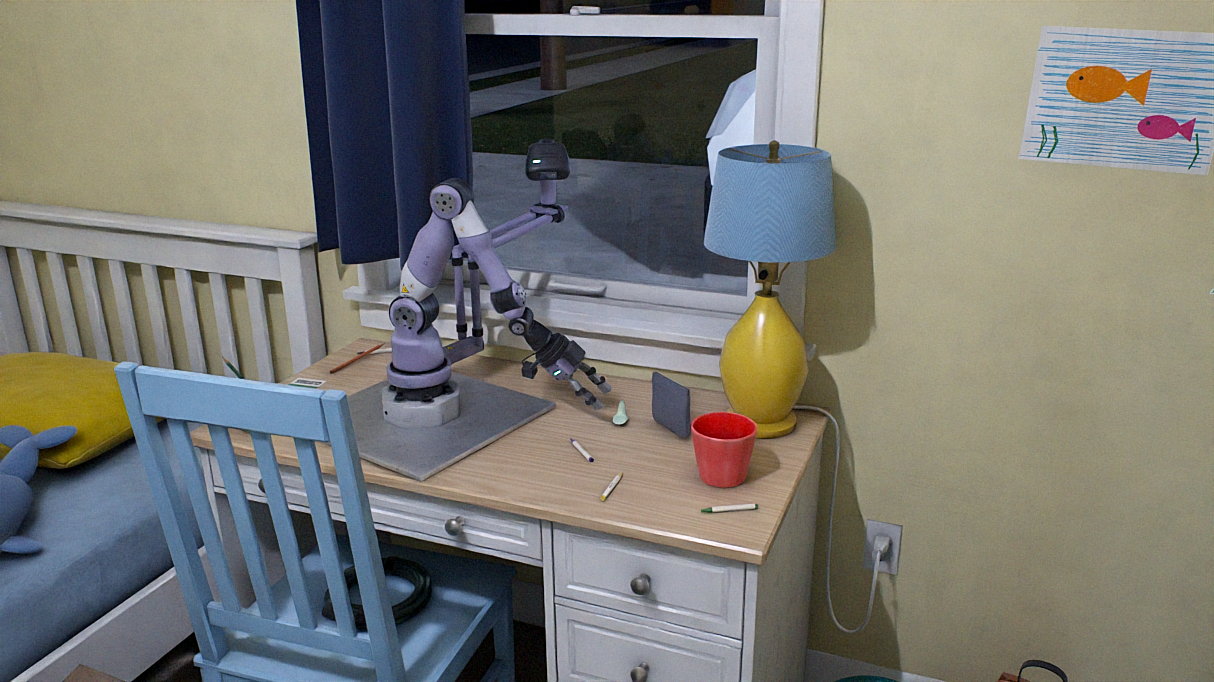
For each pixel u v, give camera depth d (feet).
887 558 6.508
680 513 5.058
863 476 6.405
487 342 7.144
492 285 5.658
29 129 8.273
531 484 5.361
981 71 5.351
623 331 6.574
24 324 9.134
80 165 8.184
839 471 6.458
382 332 7.541
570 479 5.409
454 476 5.455
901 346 6.023
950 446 6.113
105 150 8.020
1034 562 6.153
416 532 5.606
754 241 5.287
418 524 5.574
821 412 6.148
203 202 7.801
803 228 5.265
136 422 4.790
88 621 6.197
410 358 5.869
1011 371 5.819
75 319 8.840
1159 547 5.827
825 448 6.442
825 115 5.743
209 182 7.709
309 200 7.391
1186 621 5.910
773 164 5.171
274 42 7.045
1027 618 6.294
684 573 4.986
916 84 5.499
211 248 7.660
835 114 5.720
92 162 8.120
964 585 6.385
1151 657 6.066
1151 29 4.988
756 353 5.640
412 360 5.873
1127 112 5.145
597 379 6.025
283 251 7.323
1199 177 5.122
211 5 7.148
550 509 5.119
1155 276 5.356
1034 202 5.466
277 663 5.476
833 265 6.019
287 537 4.864
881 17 5.454
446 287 7.420
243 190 7.604
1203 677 5.983
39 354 7.774
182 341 8.408
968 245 5.677
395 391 6.092
